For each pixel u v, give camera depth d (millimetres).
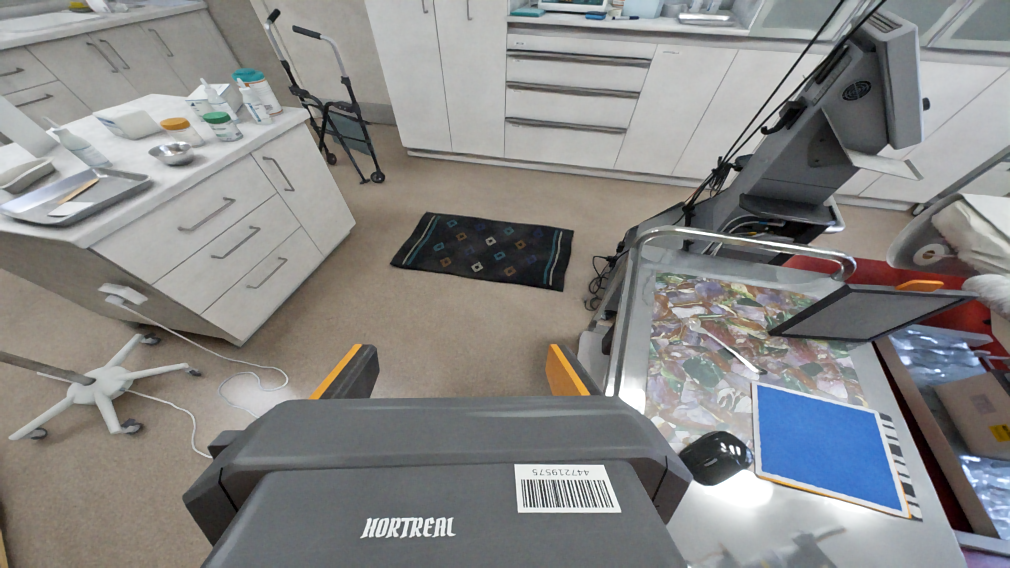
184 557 1011
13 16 2043
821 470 552
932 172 2001
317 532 62
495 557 59
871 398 646
